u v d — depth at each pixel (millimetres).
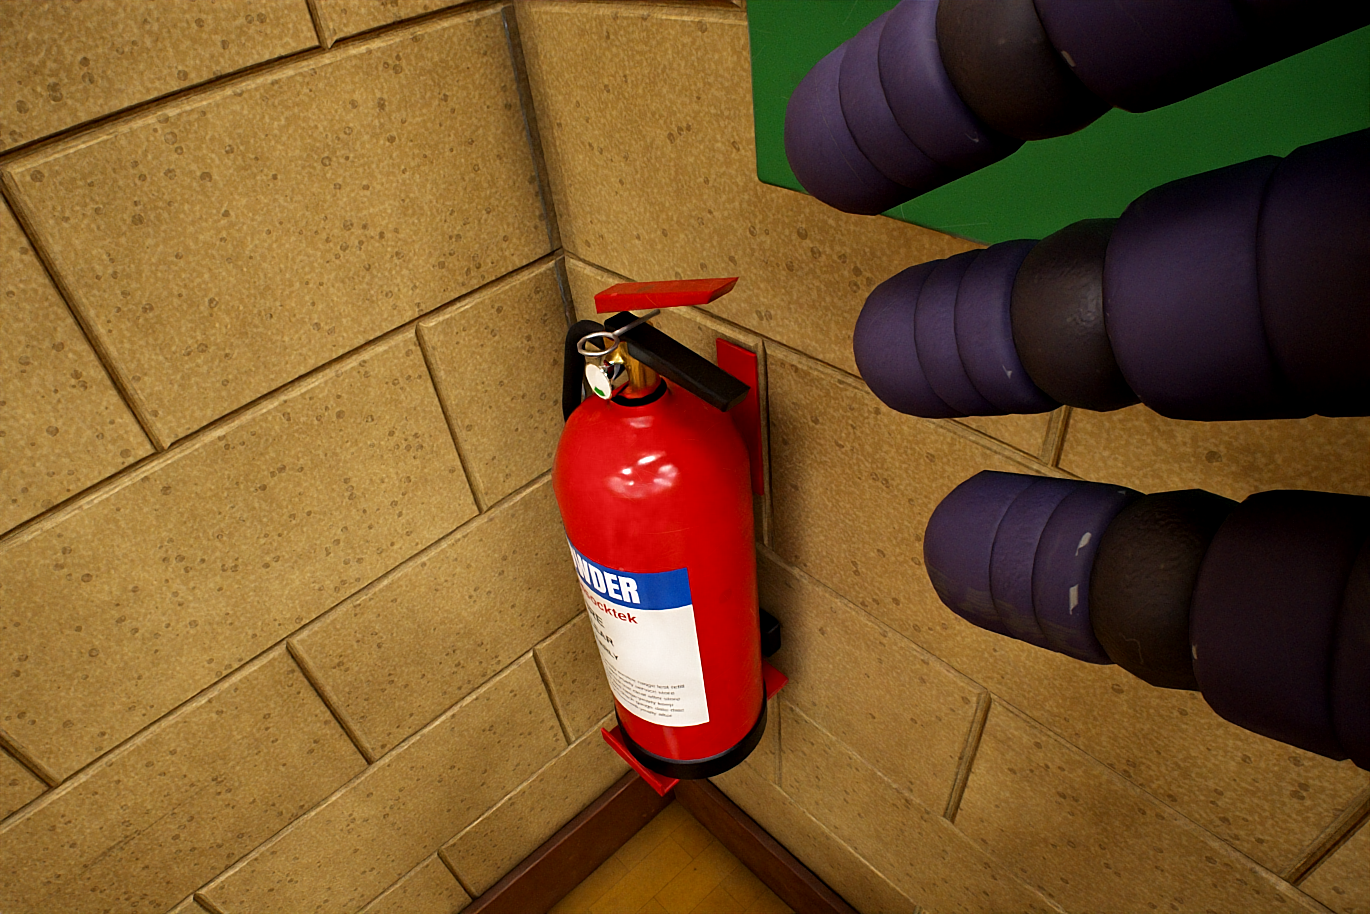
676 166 549
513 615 903
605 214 645
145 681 623
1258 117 158
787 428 609
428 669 847
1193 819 481
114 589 575
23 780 579
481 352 723
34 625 542
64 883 640
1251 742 417
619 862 1277
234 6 470
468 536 807
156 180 484
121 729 624
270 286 567
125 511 558
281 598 684
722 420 554
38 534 520
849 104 61
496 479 800
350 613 744
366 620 761
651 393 532
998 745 606
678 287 445
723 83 475
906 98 56
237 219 530
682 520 530
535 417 801
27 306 462
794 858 1096
